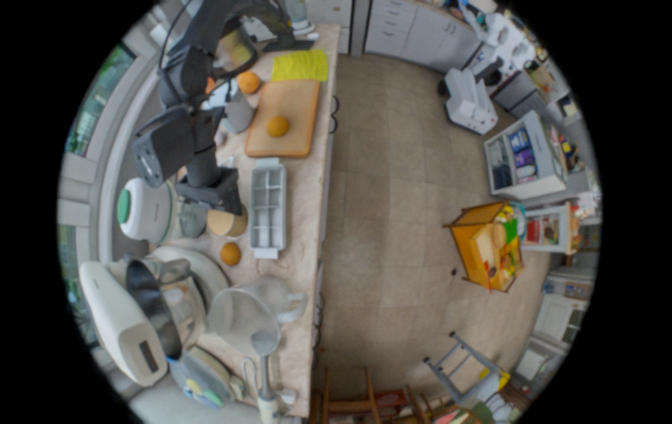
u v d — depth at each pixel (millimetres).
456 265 1220
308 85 368
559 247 487
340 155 1298
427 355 1156
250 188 337
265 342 313
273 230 358
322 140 375
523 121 606
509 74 683
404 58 1338
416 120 1316
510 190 953
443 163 1284
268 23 238
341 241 1252
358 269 1236
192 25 66
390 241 1246
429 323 1186
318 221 364
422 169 1282
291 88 368
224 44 252
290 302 351
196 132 160
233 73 376
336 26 419
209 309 307
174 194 245
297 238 360
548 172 446
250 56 359
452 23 543
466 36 607
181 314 187
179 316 180
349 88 1349
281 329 346
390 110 1325
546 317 813
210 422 159
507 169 1058
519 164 822
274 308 350
